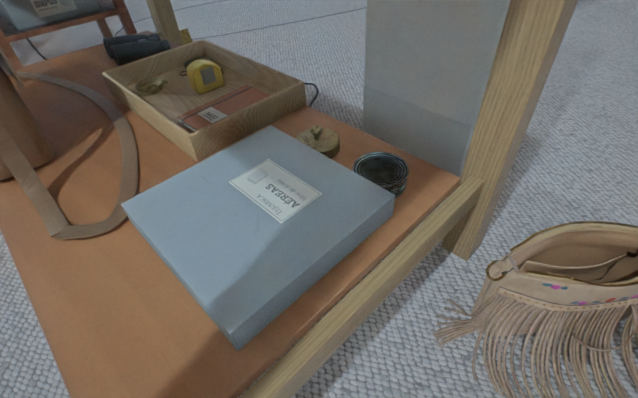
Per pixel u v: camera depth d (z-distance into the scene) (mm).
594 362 548
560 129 1050
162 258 459
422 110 801
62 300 441
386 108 876
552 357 539
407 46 746
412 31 720
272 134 610
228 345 389
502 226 789
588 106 1136
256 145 588
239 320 361
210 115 721
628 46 1457
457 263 723
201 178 532
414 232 517
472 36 641
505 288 514
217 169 546
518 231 776
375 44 802
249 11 2070
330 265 442
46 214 551
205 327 406
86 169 638
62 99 847
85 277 465
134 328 409
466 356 588
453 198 564
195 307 425
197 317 415
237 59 865
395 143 914
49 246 507
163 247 437
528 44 444
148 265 474
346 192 494
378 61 820
